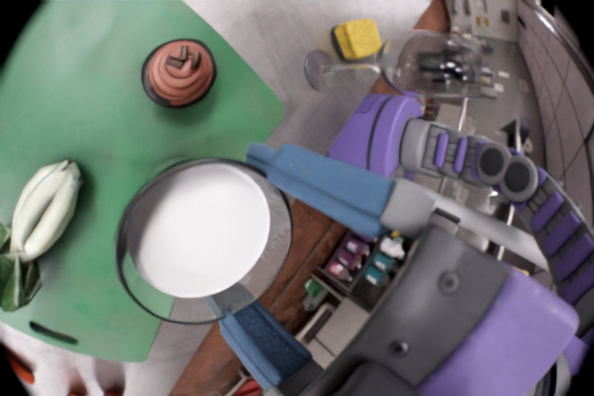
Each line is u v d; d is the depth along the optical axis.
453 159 0.363
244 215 0.096
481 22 2.236
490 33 2.326
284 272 1.895
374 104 0.452
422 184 1.903
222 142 0.197
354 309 1.748
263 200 0.100
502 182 0.233
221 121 0.186
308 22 0.203
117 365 0.169
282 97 0.235
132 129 0.128
